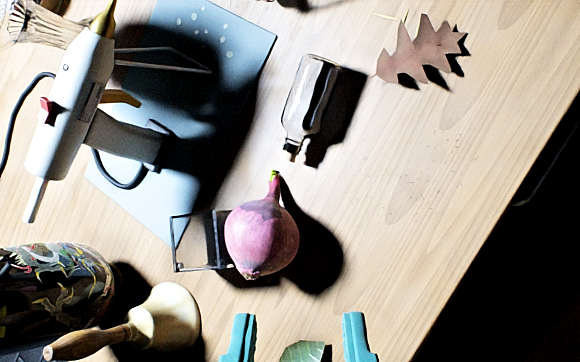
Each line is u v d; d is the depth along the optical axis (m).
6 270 0.483
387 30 0.483
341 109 0.502
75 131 0.478
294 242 0.480
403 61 0.464
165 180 0.597
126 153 0.553
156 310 0.550
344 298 0.496
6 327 0.470
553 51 0.419
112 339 0.506
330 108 0.508
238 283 0.552
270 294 0.533
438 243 0.457
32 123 0.712
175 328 0.557
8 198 0.732
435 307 0.457
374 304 0.482
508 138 0.433
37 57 0.710
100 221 0.647
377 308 0.481
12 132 0.731
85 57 0.456
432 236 0.459
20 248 0.518
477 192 0.443
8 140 0.729
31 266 0.504
